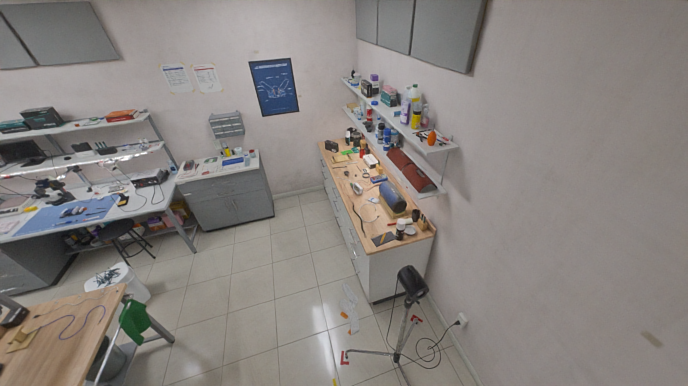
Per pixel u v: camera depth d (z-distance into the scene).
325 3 2.548
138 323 1.680
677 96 0.661
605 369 0.979
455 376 1.932
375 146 2.308
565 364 1.143
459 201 1.647
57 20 2.035
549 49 0.935
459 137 1.517
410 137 1.642
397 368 1.987
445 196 1.790
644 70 0.709
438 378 1.926
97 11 2.104
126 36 2.245
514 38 1.057
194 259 2.923
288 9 2.485
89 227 2.925
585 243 0.954
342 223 2.879
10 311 1.524
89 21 2.092
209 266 2.837
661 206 0.733
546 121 1.000
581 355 1.061
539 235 1.135
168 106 2.654
